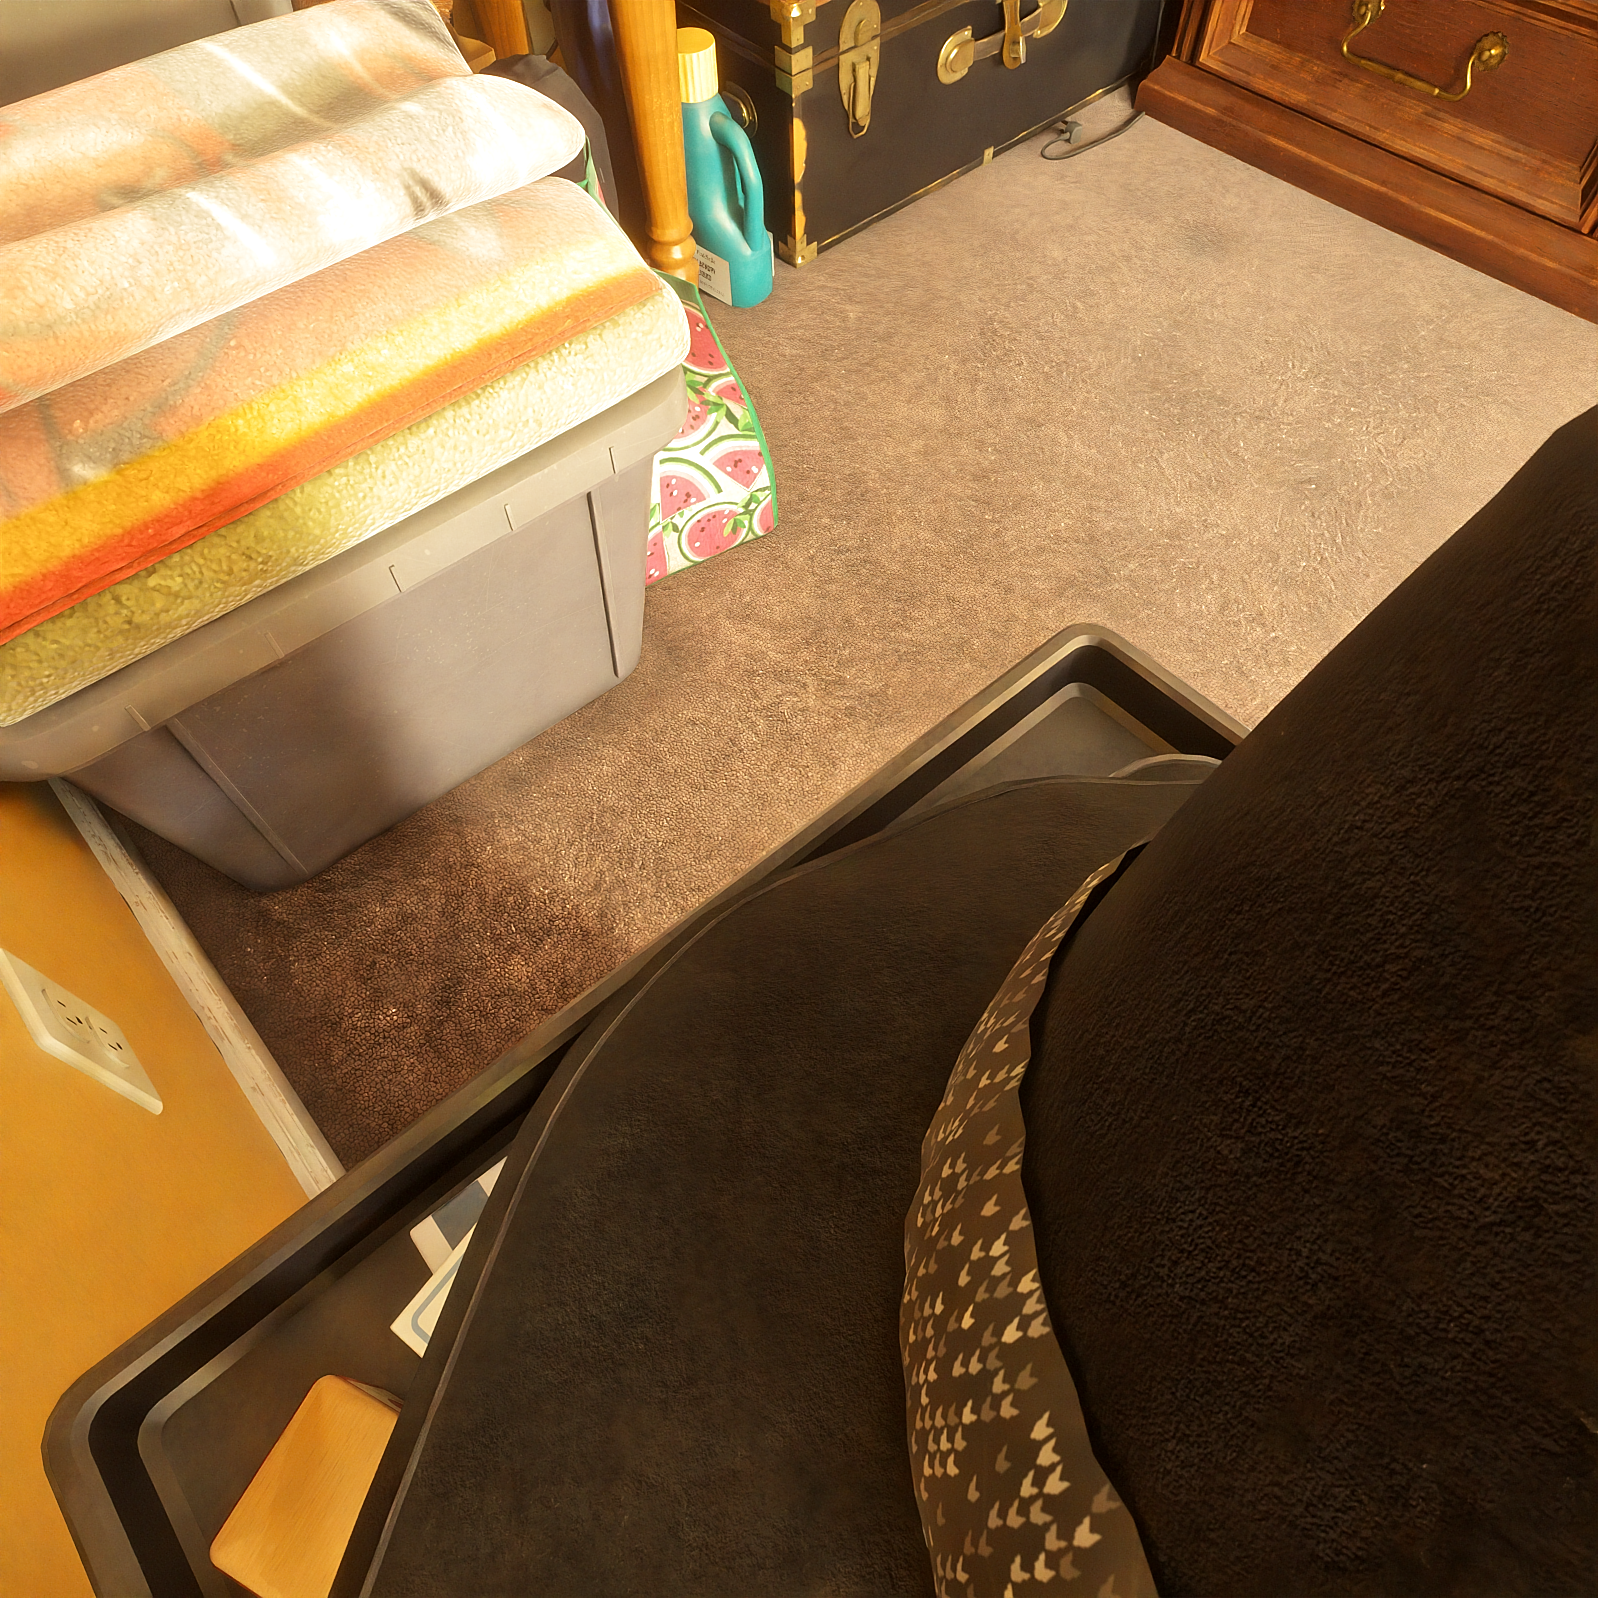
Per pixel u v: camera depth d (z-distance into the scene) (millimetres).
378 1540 144
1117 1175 107
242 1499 220
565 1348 159
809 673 1185
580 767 1125
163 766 816
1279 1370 87
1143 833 259
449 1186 282
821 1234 166
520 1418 153
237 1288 251
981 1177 128
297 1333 265
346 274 747
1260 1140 92
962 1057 160
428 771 1047
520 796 1108
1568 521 87
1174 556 1265
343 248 709
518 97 754
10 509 657
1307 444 1358
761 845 1072
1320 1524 83
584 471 854
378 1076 957
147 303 653
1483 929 79
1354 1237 82
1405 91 1512
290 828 969
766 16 1346
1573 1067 72
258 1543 215
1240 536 1279
